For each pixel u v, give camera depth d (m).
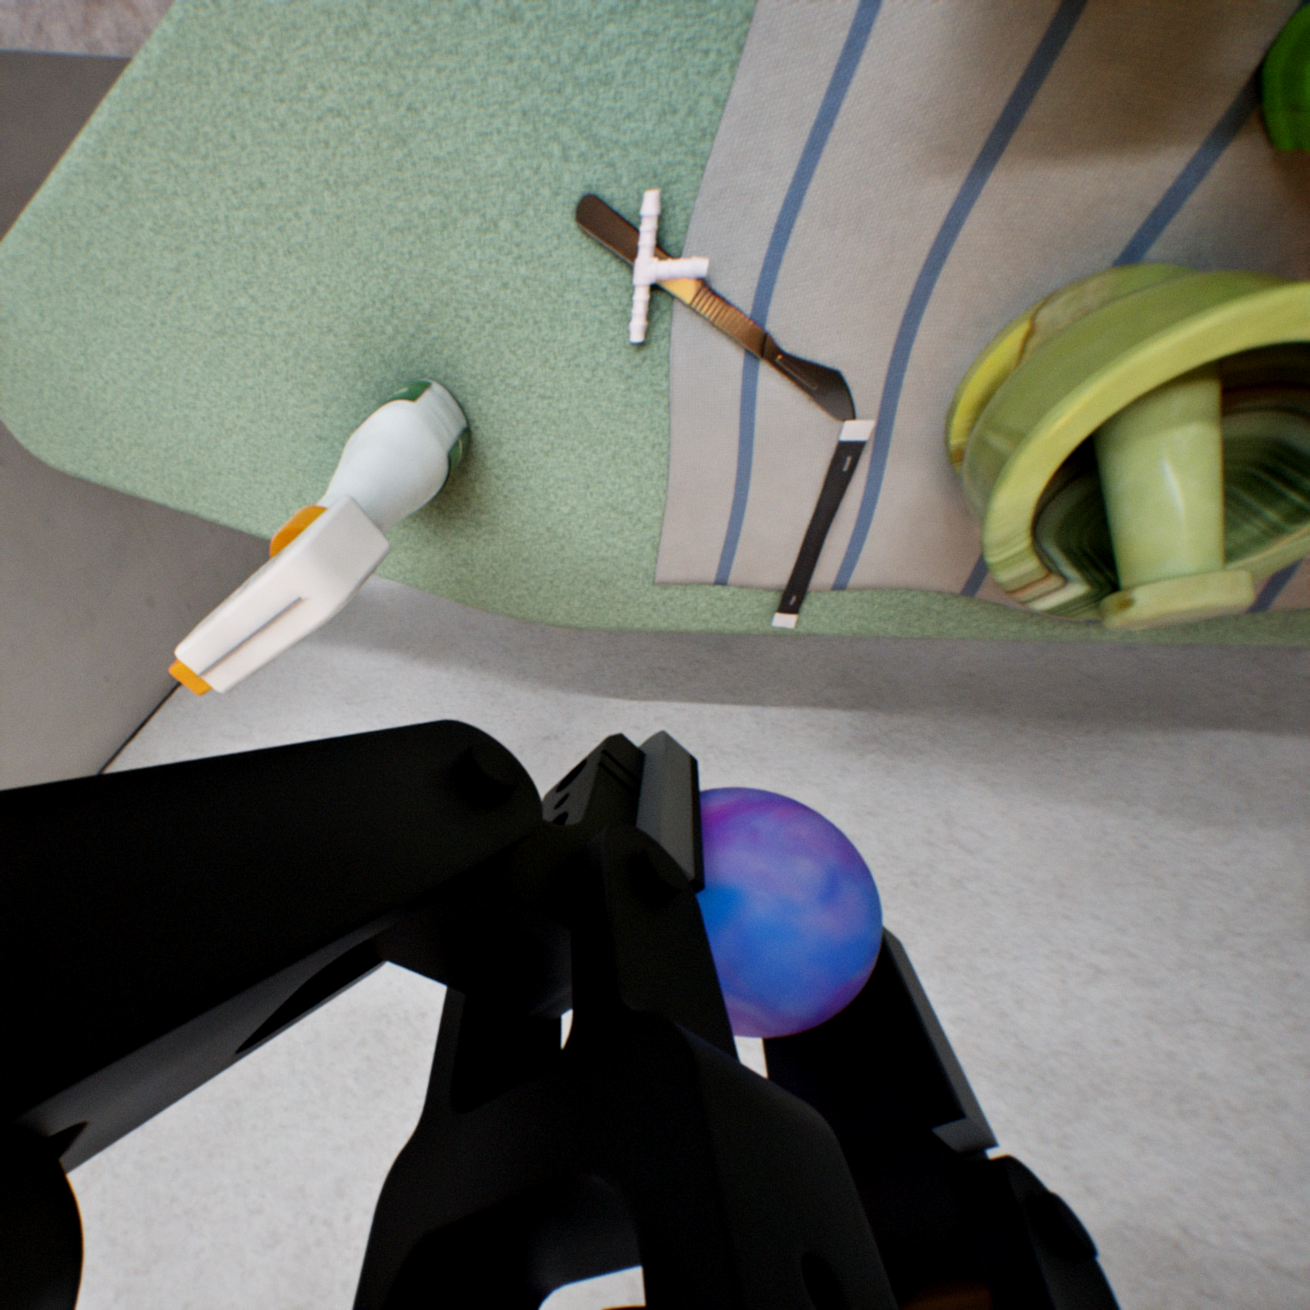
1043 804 0.392
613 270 0.252
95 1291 0.287
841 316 0.245
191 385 0.334
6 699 0.467
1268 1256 0.239
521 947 0.051
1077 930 0.335
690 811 0.073
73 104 0.477
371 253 0.268
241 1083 0.345
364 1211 0.294
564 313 0.267
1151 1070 0.286
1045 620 0.314
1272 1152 0.260
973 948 0.337
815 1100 0.076
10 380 0.359
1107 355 0.179
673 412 0.285
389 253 0.267
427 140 0.237
